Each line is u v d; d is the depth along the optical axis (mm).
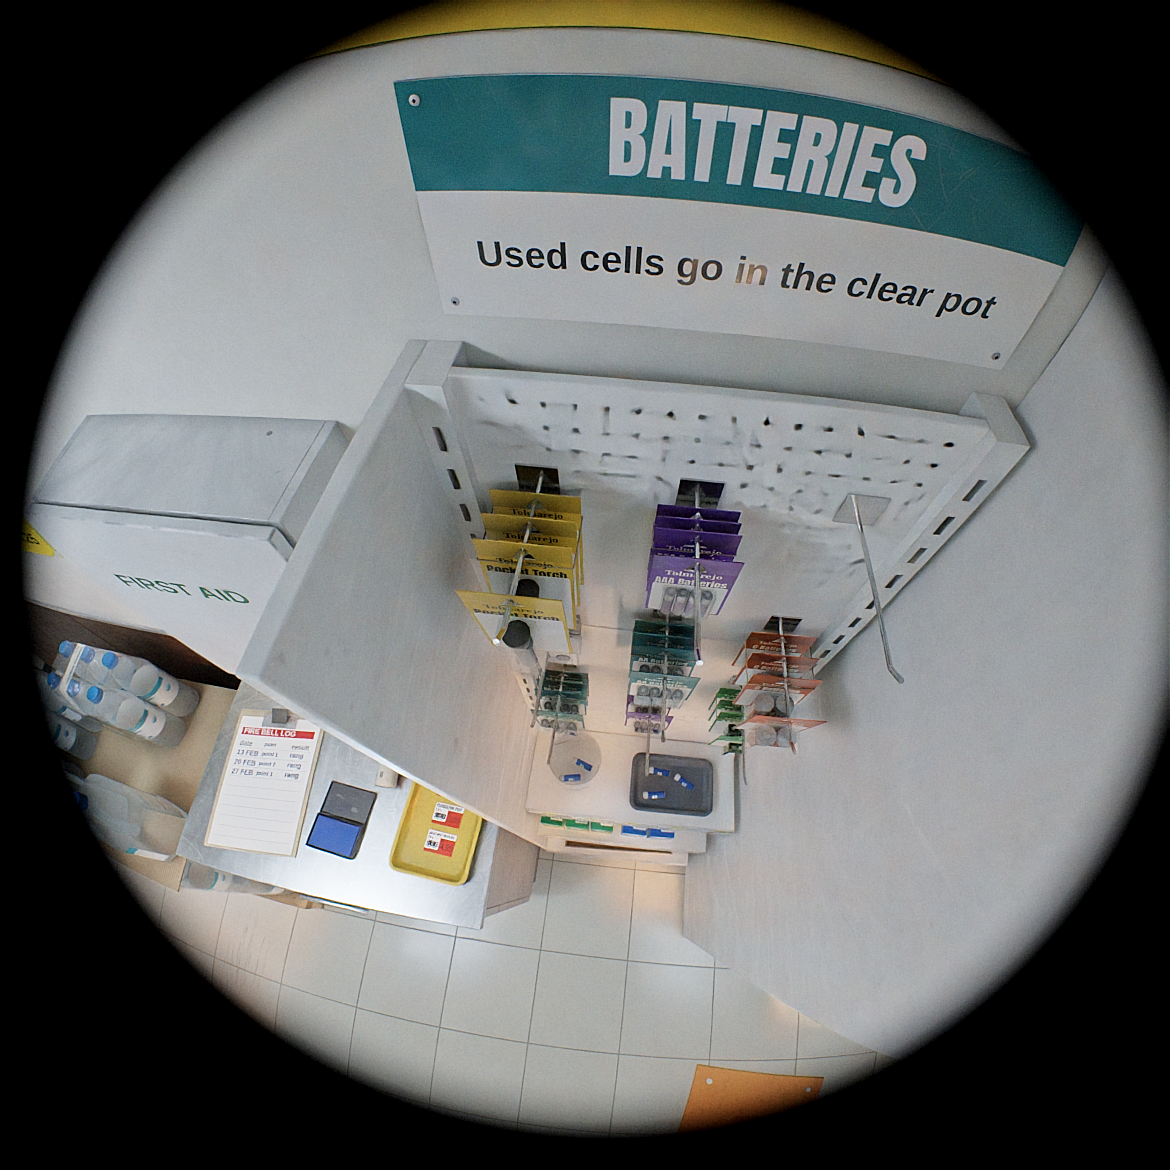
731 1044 1453
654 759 1184
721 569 431
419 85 252
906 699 528
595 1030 1480
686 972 1583
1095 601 299
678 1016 1506
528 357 416
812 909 678
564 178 294
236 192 309
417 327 401
